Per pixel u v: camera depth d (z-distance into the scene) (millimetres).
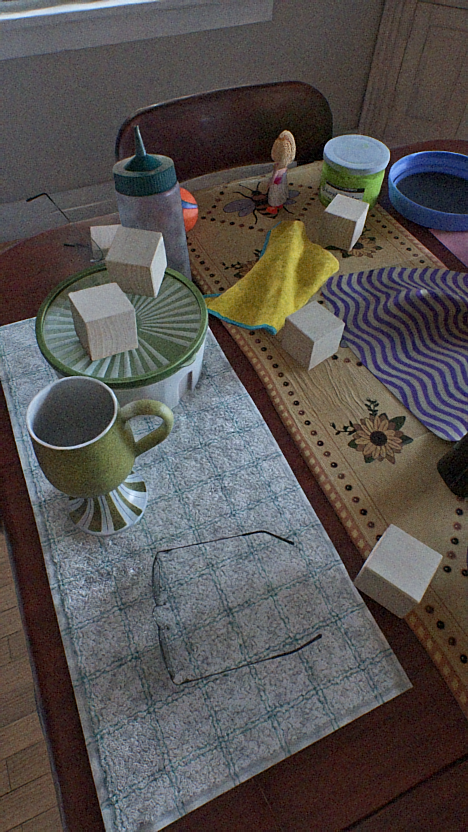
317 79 1978
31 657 442
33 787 1001
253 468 543
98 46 1603
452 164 867
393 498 530
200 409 585
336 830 378
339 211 727
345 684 429
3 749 1034
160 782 389
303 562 487
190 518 509
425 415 589
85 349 524
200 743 403
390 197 825
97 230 690
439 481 543
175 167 848
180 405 587
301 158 917
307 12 1779
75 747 404
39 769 1017
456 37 1860
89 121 1757
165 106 793
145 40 1642
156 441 429
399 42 1935
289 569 483
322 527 507
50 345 537
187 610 459
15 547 494
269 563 485
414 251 757
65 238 760
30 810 981
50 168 1822
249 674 432
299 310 611
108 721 410
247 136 871
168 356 534
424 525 514
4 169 1763
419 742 411
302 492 528
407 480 542
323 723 413
